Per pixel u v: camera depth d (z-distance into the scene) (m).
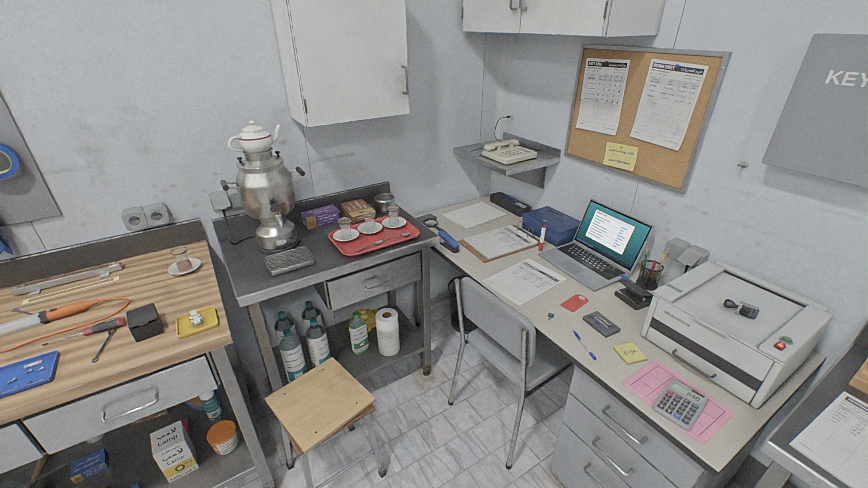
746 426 1.063
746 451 1.461
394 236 1.710
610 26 1.312
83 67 1.274
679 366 1.250
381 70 1.538
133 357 1.095
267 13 1.481
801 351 1.090
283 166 1.528
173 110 1.451
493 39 2.049
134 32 1.305
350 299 1.659
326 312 2.206
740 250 1.419
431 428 1.897
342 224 1.655
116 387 1.097
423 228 1.806
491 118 2.258
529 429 1.888
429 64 1.917
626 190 1.742
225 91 1.514
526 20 1.558
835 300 1.227
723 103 1.343
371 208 1.877
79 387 1.014
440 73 1.968
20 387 0.986
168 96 1.426
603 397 1.267
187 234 1.632
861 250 1.145
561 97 1.903
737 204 1.388
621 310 1.493
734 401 1.133
